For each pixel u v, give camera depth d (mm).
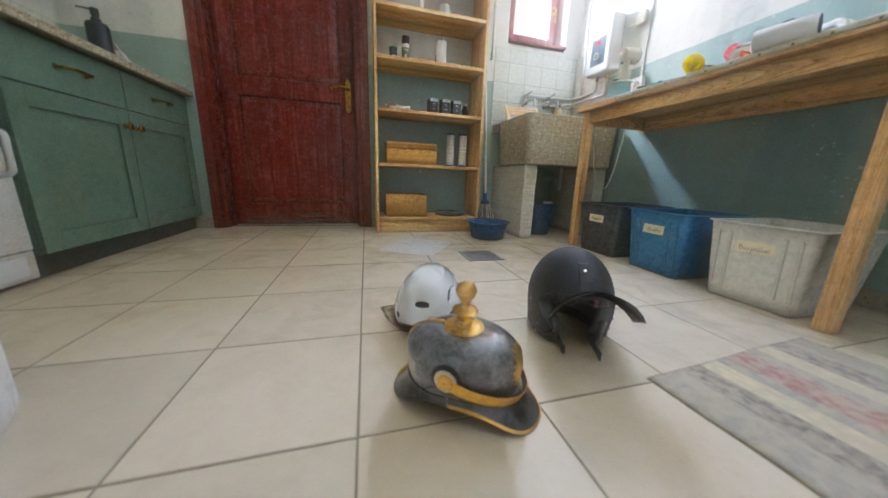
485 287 1175
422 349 522
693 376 665
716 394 609
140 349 694
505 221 2198
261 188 2267
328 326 831
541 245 1973
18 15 959
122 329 776
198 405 538
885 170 789
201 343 727
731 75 1122
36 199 1039
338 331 807
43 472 412
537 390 610
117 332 761
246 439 474
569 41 2525
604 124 1879
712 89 1184
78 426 485
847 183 1154
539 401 580
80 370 617
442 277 845
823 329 904
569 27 2497
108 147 1346
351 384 606
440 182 2508
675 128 1789
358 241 1883
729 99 1462
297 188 2332
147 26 1810
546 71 2523
